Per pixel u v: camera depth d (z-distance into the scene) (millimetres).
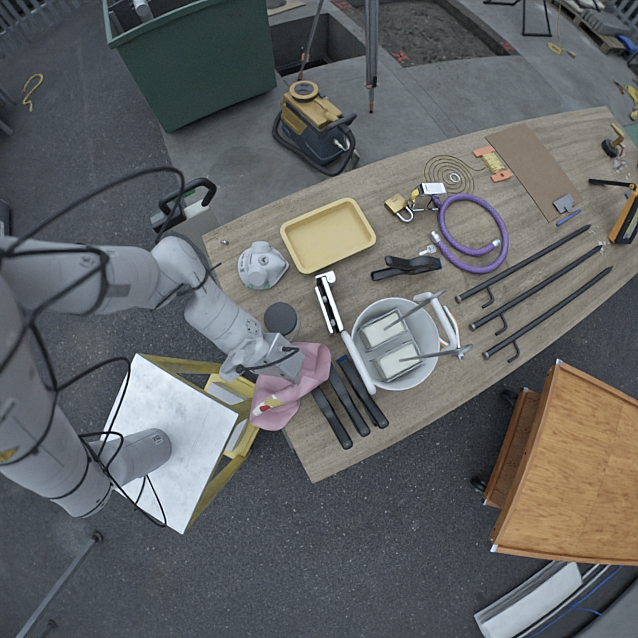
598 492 698
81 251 202
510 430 1311
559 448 727
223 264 713
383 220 729
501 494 1189
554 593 1155
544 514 696
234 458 1212
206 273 419
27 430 164
